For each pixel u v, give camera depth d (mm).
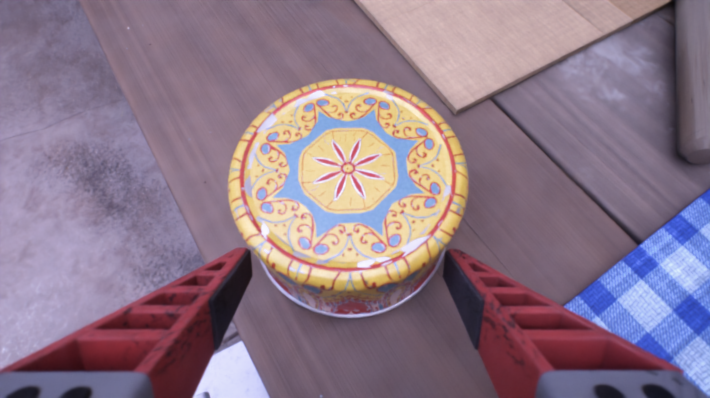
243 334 148
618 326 145
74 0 1462
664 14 224
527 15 216
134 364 77
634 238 166
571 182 175
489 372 91
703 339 143
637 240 165
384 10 219
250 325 149
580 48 207
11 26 1402
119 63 209
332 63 208
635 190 174
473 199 172
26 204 1084
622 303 149
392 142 119
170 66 208
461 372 141
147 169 1132
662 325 145
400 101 126
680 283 152
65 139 1181
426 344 145
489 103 196
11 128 1201
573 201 171
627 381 65
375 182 113
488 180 176
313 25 221
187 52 213
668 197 172
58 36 1378
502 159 181
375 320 149
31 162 1145
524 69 198
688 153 169
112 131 1193
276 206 110
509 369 80
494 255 160
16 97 1255
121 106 1236
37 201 1088
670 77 203
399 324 149
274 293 154
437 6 220
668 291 151
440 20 215
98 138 1182
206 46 215
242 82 203
